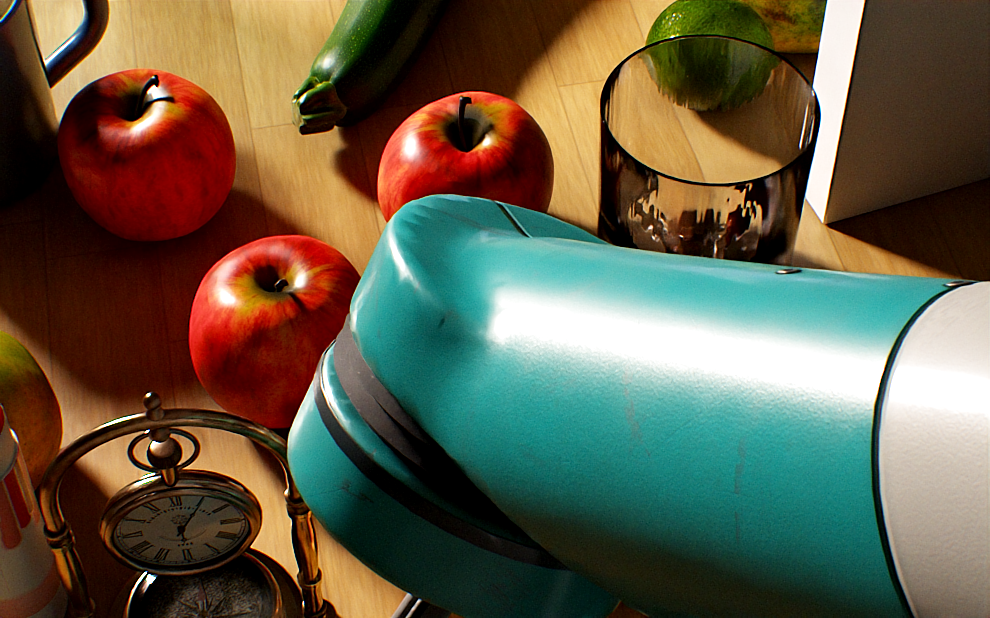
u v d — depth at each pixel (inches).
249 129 31.47
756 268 12.19
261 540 26.22
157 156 28.13
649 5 33.48
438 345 13.25
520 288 13.25
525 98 31.95
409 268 13.56
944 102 28.80
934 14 27.22
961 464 9.45
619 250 13.45
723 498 10.88
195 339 26.27
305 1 33.57
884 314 10.62
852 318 10.75
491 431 12.74
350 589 25.70
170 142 28.16
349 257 29.62
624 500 11.65
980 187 30.58
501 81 32.22
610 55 32.64
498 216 15.06
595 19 33.24
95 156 28.22
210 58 32.61
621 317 12.21
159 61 32.56
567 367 12.27
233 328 25.76
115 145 28.16
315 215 30.20
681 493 11.19
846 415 10.22
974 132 29.62
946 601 9.51
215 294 26.15
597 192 30.52
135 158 28.11
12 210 30.29
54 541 22.82
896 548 9.75
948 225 30.04
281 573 25.74
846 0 27.06
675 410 11.33
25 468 23.22
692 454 11.11
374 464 13.68
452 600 13.78
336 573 25.87
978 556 9.28
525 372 12.59
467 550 13.60
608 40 32.89
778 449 10.54
